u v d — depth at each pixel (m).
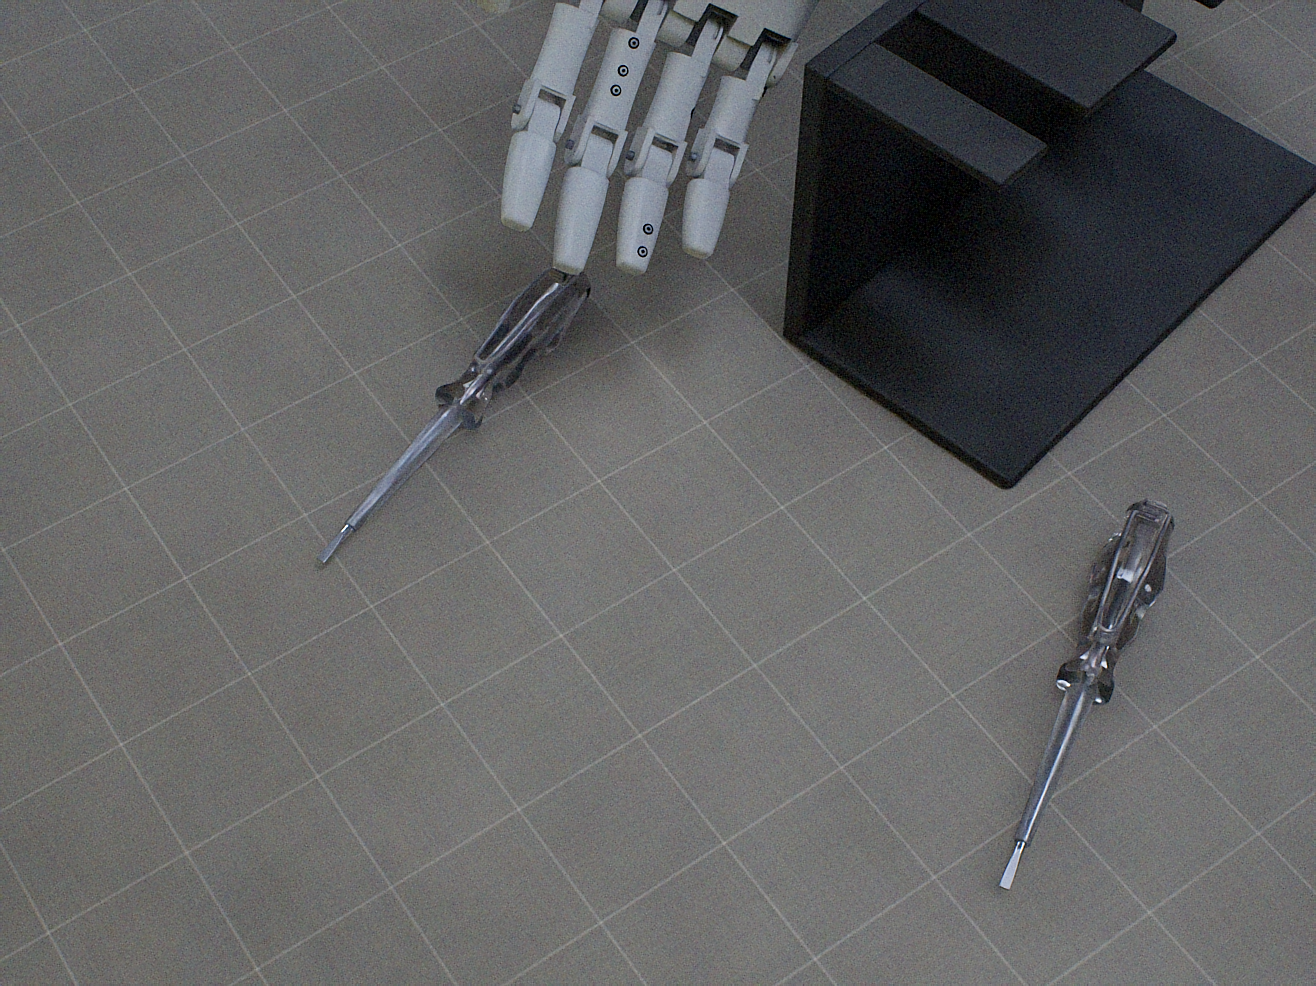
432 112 0.750
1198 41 0.774
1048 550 0.629
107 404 0.665
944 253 0.698
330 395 0.667
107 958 0.547
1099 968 0.545
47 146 0.739
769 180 0.728
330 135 0.743
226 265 0.703
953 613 0.615
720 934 0.551
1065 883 0.560
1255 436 0.657
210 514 0.638
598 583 0.622
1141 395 0.667
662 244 0.709
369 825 0.571
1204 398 0.666
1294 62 0.767
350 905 0.556
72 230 0.713
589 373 0.673
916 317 0.680
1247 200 0.714
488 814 0.573
